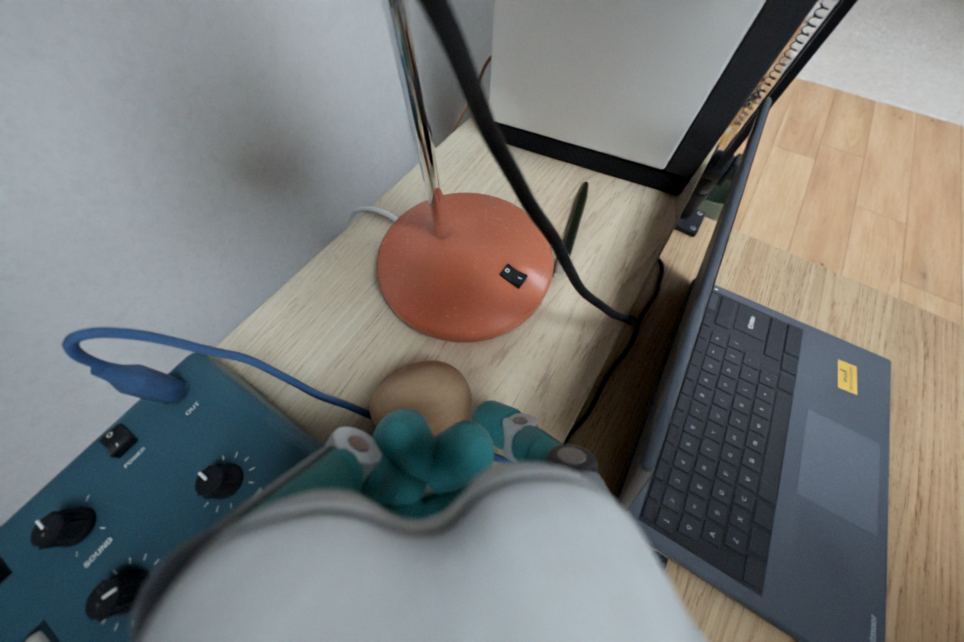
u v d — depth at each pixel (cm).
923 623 28.1
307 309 25.6
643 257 27.9
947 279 131.8
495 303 23.7
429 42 36.6
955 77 196.9
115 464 16.8
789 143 170.2
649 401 35.9
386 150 39.3
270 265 33.8
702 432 33.7
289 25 24.6
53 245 20.1
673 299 42.7
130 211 22.3
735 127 162.1
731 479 31.6
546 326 24.9
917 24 226.4
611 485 32.9
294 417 21.9
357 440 10.9
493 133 8.5
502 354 23.9
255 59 23.9
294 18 24.7
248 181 27.8
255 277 33.1
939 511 31.8
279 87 26.2
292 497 5.0
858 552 29.1
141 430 17.5
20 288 19.8
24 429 23.5
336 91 30.3
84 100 18.3
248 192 28.3
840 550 29.2
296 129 29.0
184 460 16.9
